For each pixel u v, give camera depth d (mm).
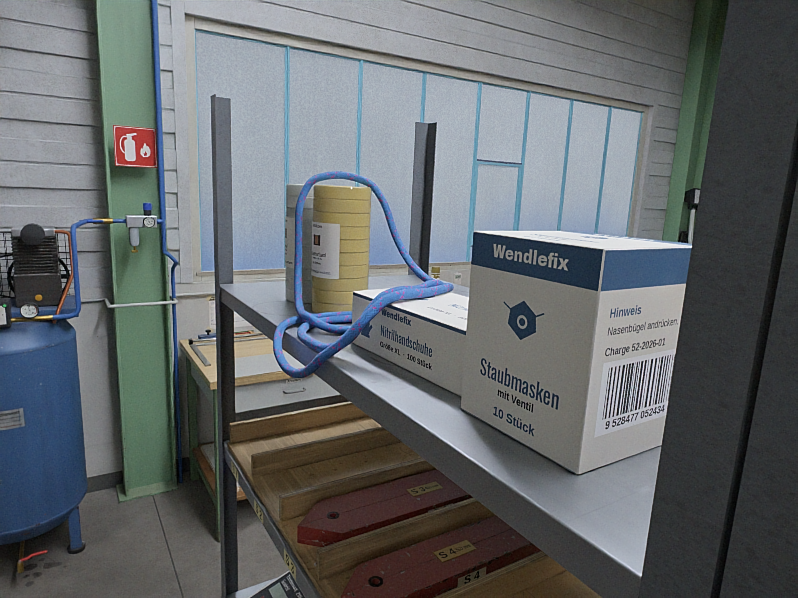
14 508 2401
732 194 241
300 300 821
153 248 3056
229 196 1072
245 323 3511
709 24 5164
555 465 418
